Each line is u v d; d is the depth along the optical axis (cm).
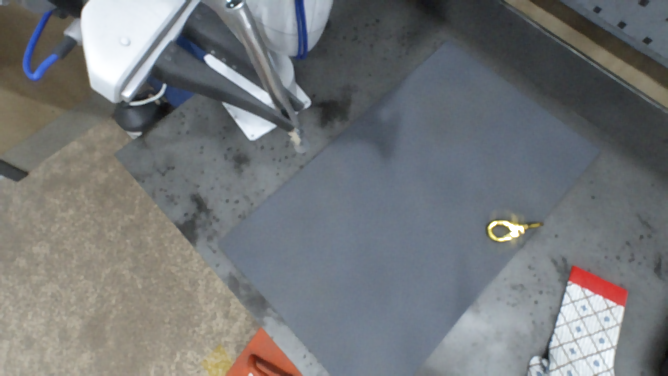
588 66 59.5
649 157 62.6
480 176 62.2
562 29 61.9
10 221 151.0
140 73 24.8
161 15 24.8
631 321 54.6
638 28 50.2
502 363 52.5
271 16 39.2
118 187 156.5
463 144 64.3
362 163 62.9
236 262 56.9
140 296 141.1
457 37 72.9
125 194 155.4
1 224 150.6
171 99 158.0
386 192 61.1
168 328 137.1
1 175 149.4
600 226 59.6
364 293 55.4
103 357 133.7
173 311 139.2
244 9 23.2
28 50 25.4
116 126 166.7
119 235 149.3
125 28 23.5
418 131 65.1
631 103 58.6
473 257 57.4
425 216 59.7
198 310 139.4
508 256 57.5
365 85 68.8
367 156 63.3
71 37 23.3
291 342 53.2
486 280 56.2
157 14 24.7
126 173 158.7
